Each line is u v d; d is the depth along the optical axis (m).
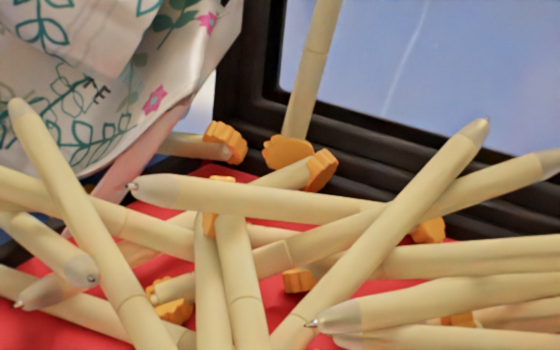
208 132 0.455
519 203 0.425
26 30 0.426
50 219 0.425
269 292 0.390
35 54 0.455
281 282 0.396
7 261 0.404
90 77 0.467
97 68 0.432
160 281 0.382
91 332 0.367
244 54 0.483
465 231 0.426
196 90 0.432
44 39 0.426
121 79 0.464
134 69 0.461
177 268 0.402
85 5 0.420
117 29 0.425
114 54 0.428
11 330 0.367
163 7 0.466
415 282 0.396
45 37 0.426
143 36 0.465
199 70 0.435
